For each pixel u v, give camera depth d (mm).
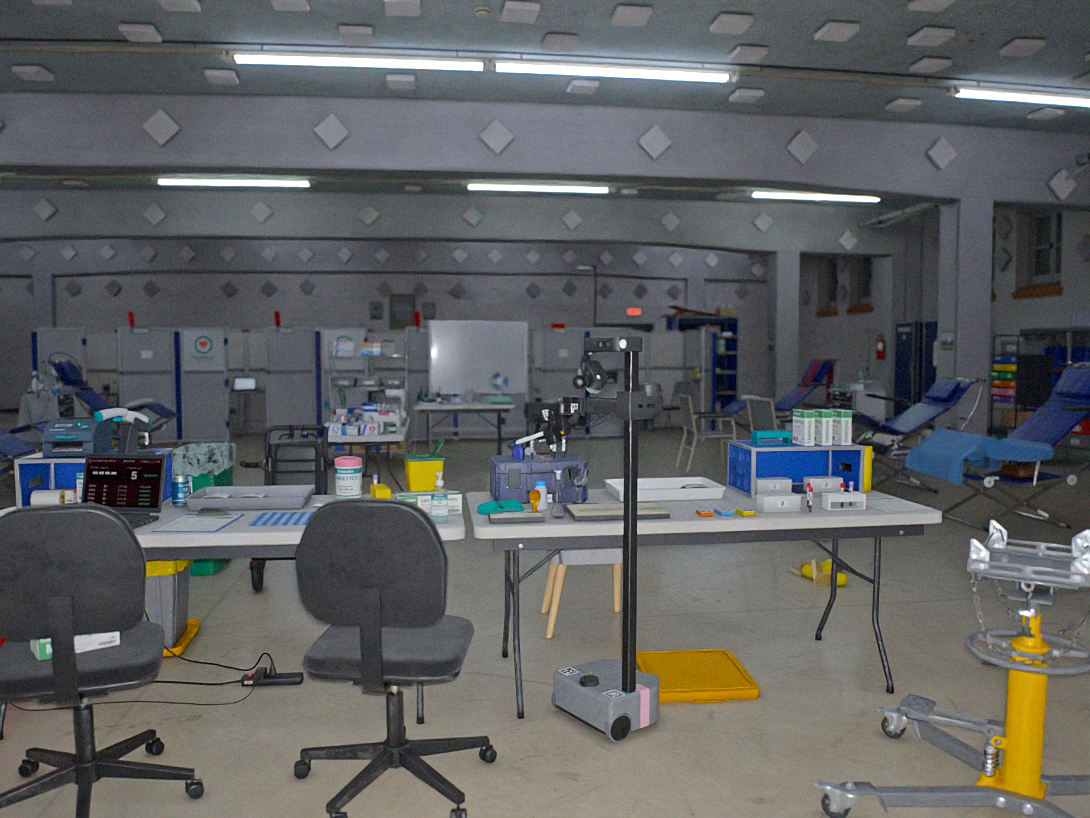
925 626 4032
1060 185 10036
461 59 7558
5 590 2067
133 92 8641
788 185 9836
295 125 8885
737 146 9538
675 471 9465
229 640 3861
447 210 14553
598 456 10860
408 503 2226
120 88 8498
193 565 4991
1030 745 2275
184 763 2676
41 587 2099
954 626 4023
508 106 9169
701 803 2448
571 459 3459
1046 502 7358
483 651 3740
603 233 14939
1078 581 2078
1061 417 6449
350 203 14329
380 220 14413
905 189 9846
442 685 3351
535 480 3373
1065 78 8112
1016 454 6194
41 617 2109
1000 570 2197
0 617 2071
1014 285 13153
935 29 6876
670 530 3013
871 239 15619
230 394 13787
